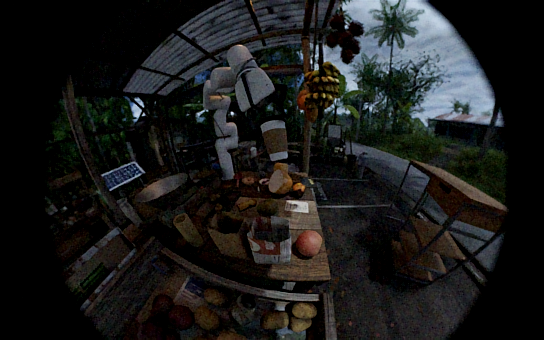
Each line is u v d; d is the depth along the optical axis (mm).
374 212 1428
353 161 3036
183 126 4262
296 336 145
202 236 346
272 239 330
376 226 1179
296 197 588
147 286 135
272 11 378
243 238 267
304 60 747
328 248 1044
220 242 254
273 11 378
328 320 137
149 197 312
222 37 589
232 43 680
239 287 210
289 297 205
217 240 252
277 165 739
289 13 403
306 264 272
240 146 3093
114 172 1123
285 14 414
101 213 353
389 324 260
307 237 283
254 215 474
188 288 202
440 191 367
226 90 378
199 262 875
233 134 727
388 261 720
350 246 1013
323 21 451
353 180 2495
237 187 676
